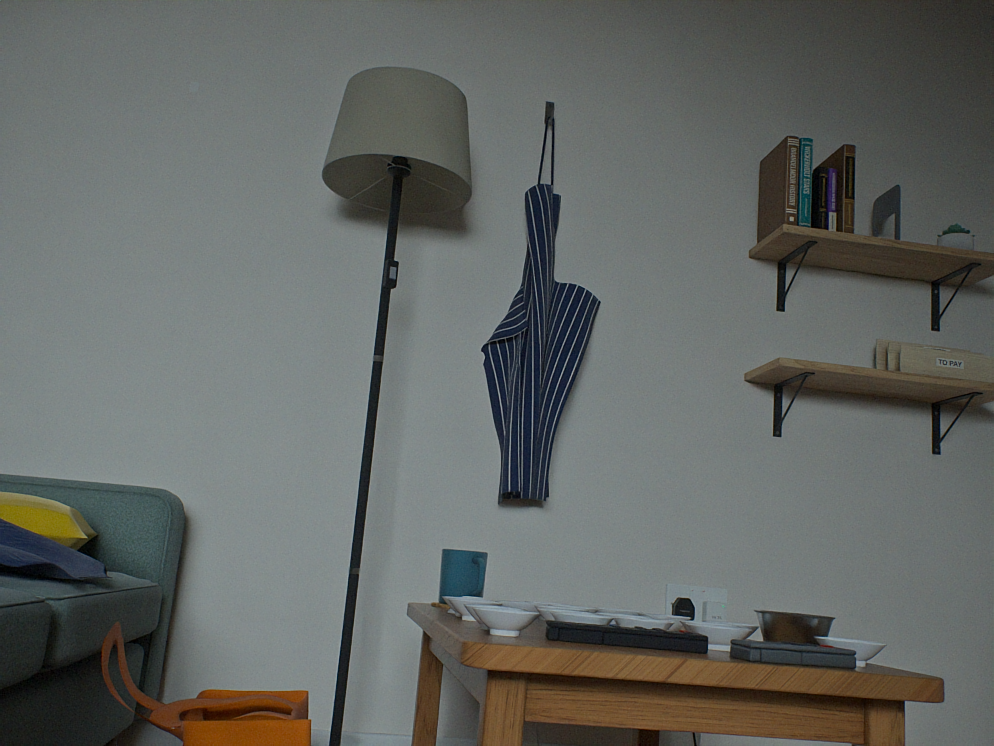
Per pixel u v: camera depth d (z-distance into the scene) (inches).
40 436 82.74
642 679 36.51
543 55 96.81
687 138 97.67
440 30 95.52
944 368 90.49
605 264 93.79
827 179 92.76
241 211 89.05
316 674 82.75
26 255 85.29
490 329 90.77
